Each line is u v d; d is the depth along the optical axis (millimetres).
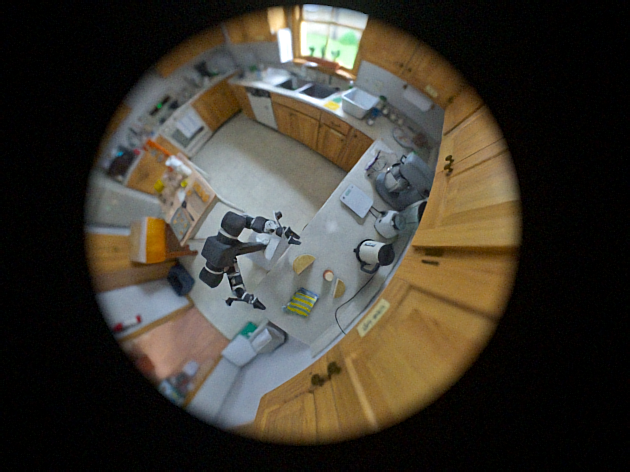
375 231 765
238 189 1773
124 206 975
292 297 701
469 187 154
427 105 526
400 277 243
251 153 1862
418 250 257
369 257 608
